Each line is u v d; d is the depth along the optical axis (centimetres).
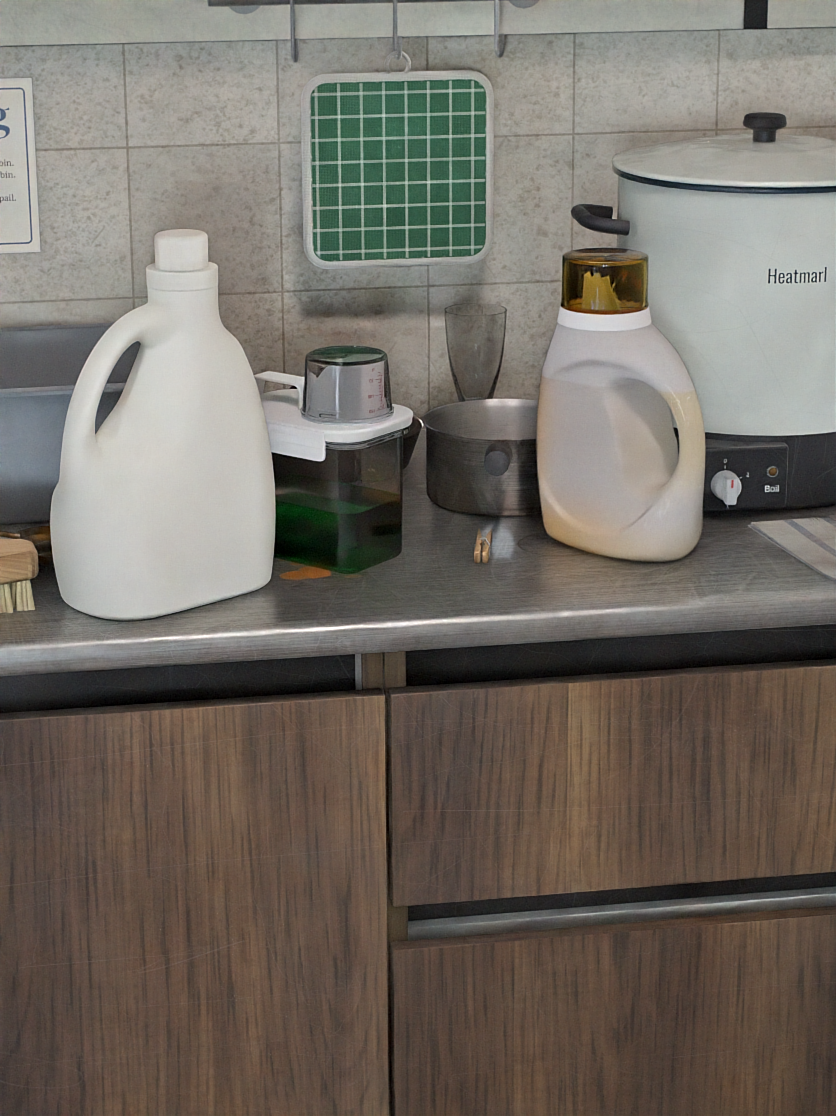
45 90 241.2
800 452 225.3
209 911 205.4
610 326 209.6
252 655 197.4
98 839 201.8
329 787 203.9
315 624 198.3
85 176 244.3
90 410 195.2
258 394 202.8
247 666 205.4
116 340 195.9
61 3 240.2
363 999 210.2
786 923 214.9
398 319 253.9
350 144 241.3
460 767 205.4
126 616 198.0
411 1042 212.1
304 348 253.1
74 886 202.7
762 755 209.8
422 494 233.9
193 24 242.9
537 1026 213.7
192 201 246.8
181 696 205.1
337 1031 210.6
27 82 240.5
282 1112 212.0
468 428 237.7
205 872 204.3
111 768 200.2
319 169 241.5
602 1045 215.4
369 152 241.8
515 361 257.3
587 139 251.8
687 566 211.9
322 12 244.7
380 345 254.4
